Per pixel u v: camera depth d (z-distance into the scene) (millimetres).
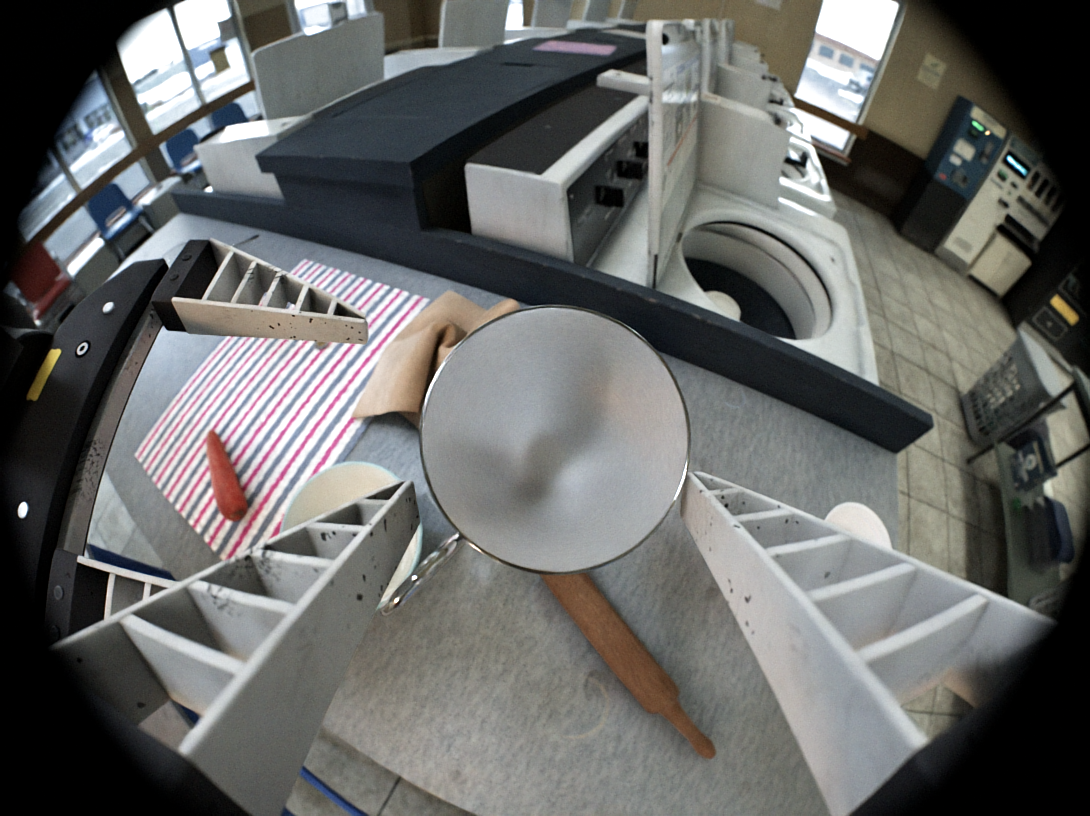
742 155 718
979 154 1632
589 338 116
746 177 755
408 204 505
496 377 128
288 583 61
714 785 249
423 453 93
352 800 733
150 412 454
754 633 56
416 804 757
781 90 1859
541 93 631
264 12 2179
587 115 582
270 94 617
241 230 728
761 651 53
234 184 712
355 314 139
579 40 1120
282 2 2188
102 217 1840
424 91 639
